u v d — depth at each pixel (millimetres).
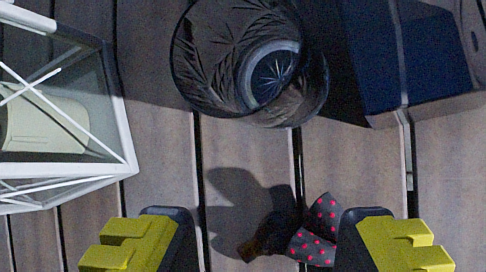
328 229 288
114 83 341
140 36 340
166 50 334
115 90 340
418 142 286
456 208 284
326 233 293
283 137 314
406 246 86
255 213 327
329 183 308
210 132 330
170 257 82
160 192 350
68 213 384
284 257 325
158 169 348
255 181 324
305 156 311
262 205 325
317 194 312
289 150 314
